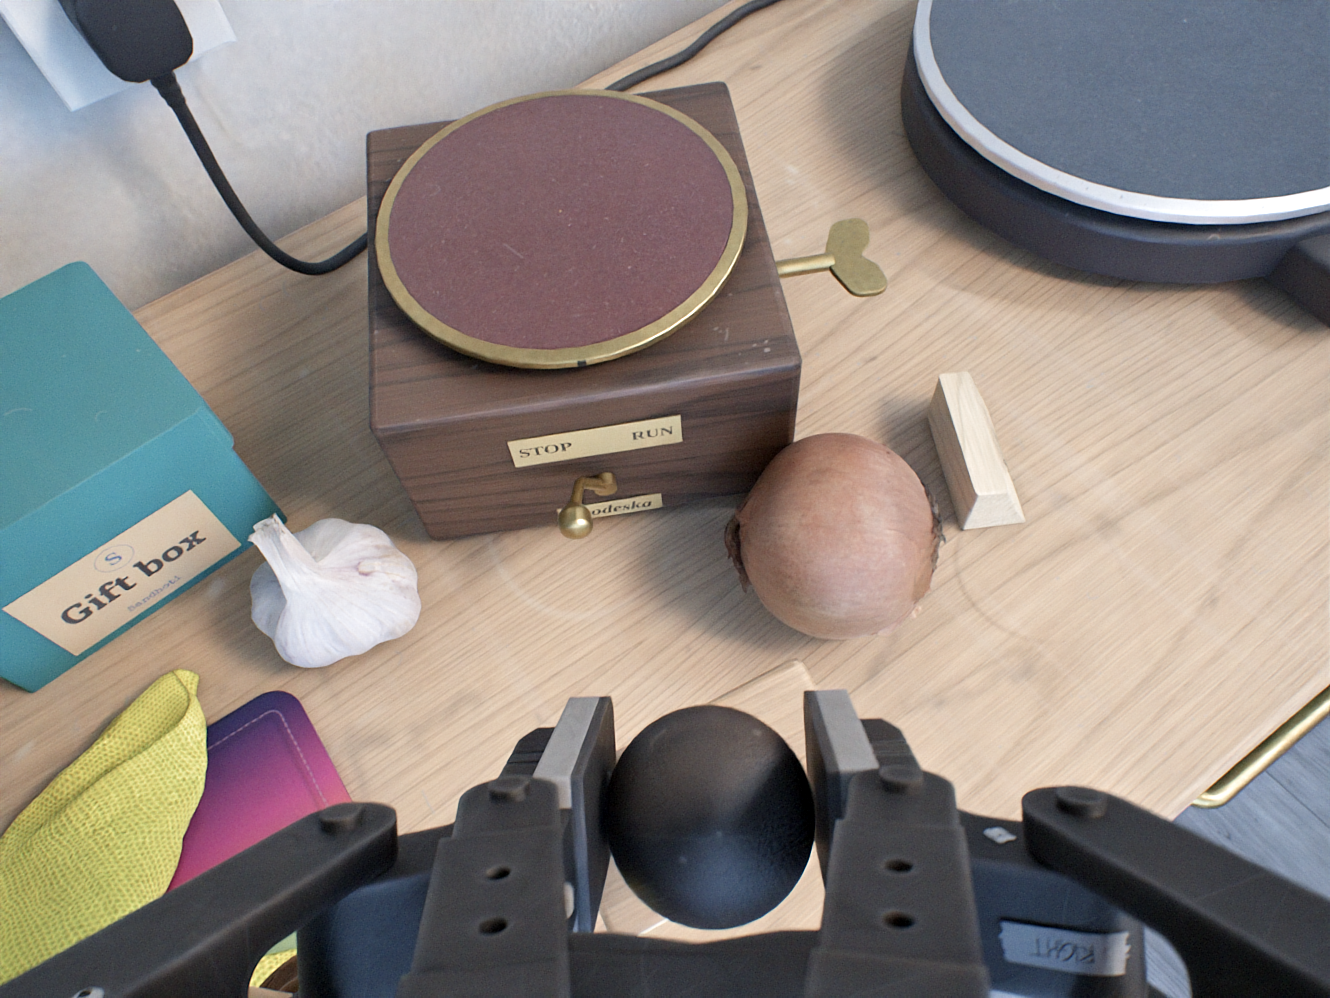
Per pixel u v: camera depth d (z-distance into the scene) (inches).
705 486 15.94
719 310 14.10
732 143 15.77
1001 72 18.51
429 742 14.91
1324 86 17.74
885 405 17.48
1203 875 3.90
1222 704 14.58
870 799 4.63
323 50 19.22
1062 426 17.05
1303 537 15.81
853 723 5.74
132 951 3.76
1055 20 19.10
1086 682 14.82
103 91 16.22
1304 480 16.30
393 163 15.96
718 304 14.16
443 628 15.82
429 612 15.97
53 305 15.16
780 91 21.71
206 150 17.16
